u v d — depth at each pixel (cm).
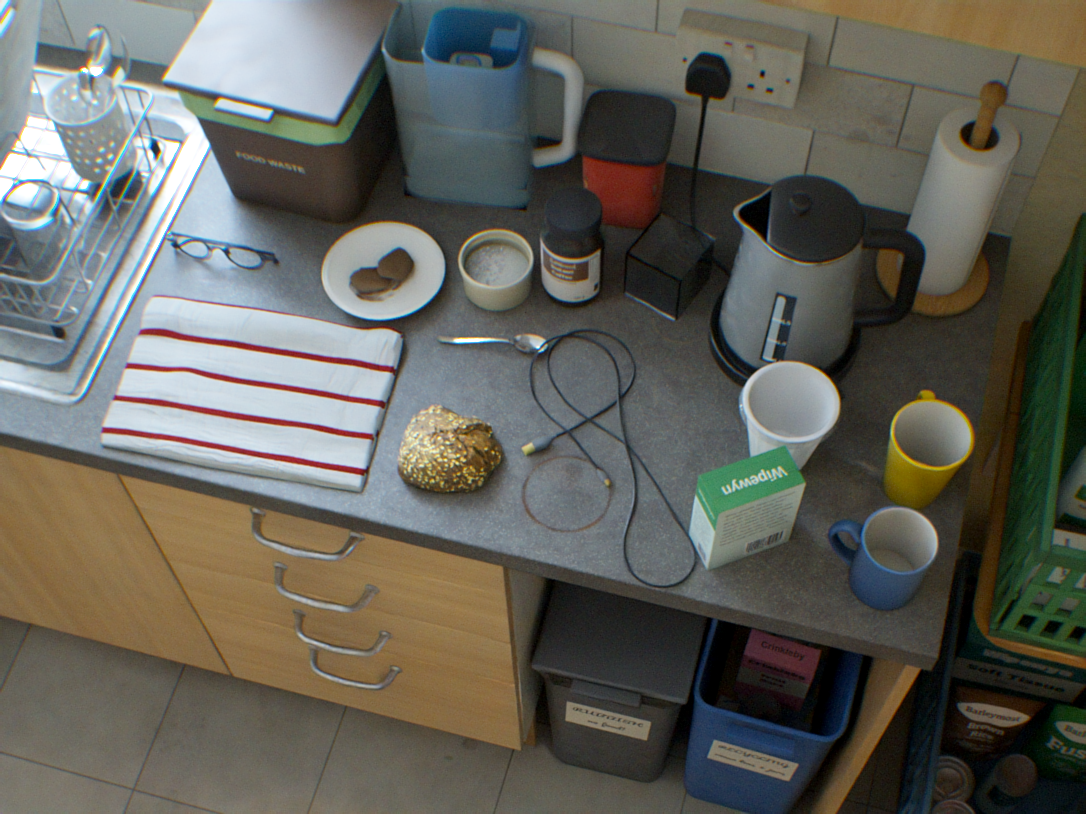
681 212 176.0
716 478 145.3
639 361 166.8
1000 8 110.8
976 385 165.7
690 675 198.7
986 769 234.6
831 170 173.1
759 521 149.2
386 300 169.6
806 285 149.3
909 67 155.5
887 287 170.1
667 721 210.8
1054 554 148.6
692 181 174.6
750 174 177.5
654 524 157.9
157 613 214.4
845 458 161.5
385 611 189.4
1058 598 157.1
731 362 164.6
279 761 242.4
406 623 191.2
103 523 187.8
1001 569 168.9
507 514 158.4
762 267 150.1
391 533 159.5
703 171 178.8
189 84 156.5
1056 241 174.5
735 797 232.5
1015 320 189.9
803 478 145.4
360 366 165.5
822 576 155.4
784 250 146.4
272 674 225.9
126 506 180.6
